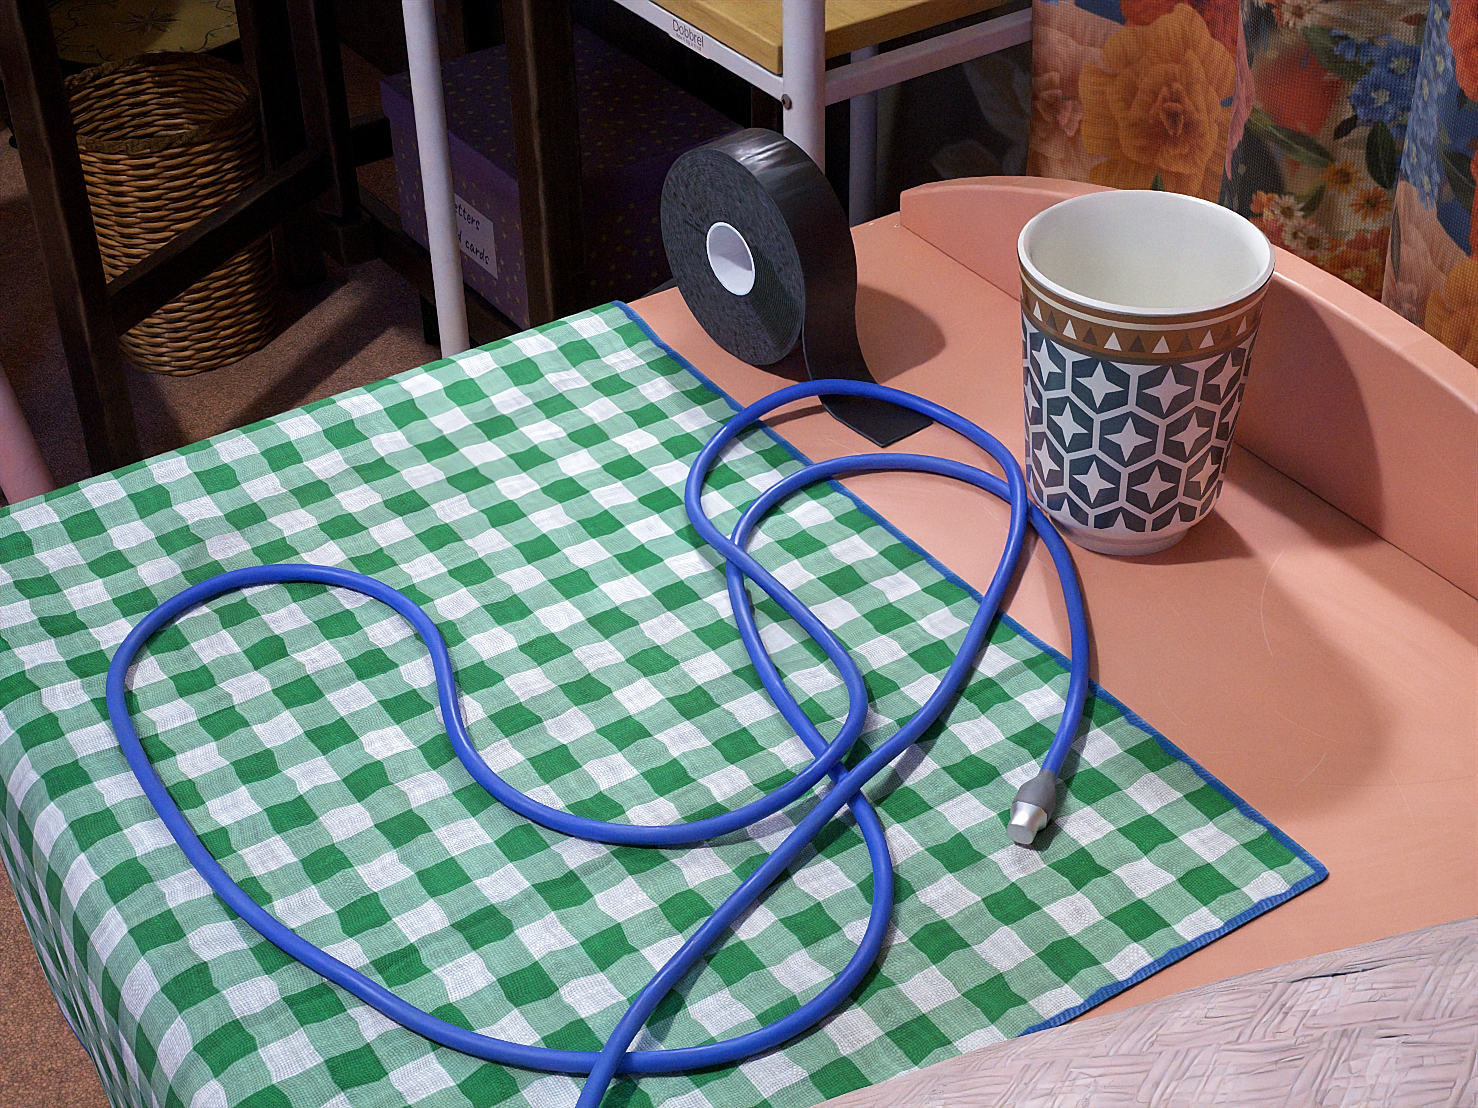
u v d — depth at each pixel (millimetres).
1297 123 977
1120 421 712
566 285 1691
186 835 644
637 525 773
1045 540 757
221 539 771
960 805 658
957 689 698
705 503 783
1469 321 912
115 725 684
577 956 613
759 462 803
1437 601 733
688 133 1787
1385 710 690
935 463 793
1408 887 629
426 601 741
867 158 1654
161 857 644
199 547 767
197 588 740
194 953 614
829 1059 582
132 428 1797
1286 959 609
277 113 2067
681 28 1123
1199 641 719
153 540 771
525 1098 574
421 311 2066
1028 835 639
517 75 1600
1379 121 968
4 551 763
